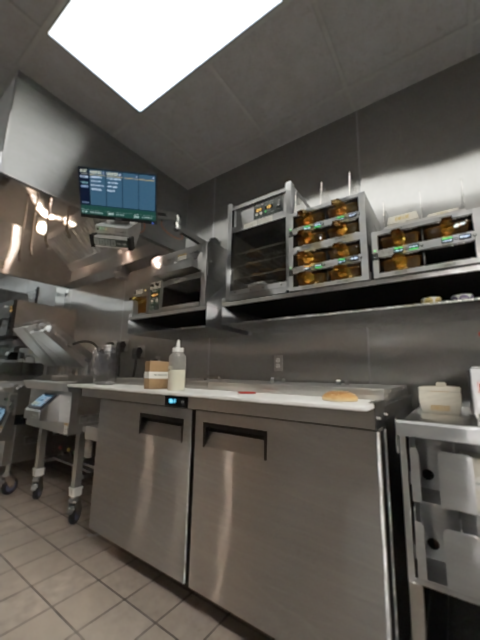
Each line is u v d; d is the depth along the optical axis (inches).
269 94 74.47
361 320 60.59
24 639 43.18
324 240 57.14
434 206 64.62
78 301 151.41
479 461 30.19
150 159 98.08
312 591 36.10
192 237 92.12
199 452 49.23
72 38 62.46
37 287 182.22
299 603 36.76
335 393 33.86
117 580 55.73
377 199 71.90
